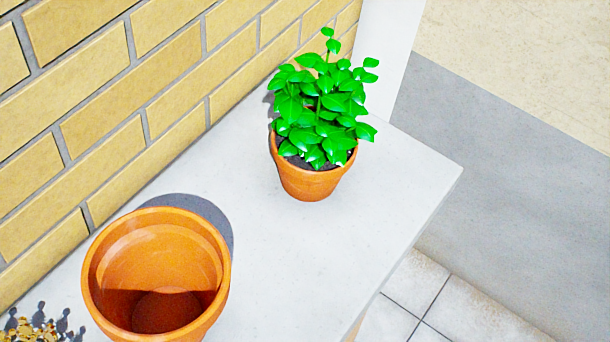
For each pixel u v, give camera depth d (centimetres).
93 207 80.1
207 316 63.0
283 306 79.2
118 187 82.6
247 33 89.3
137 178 85.4
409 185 91.8
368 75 74.7
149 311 76.6
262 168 91.5
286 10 95.6
